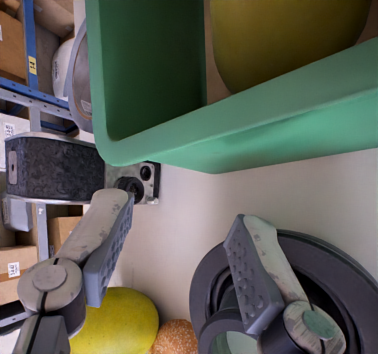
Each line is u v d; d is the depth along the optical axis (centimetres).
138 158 9.0
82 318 5.1
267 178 15.4
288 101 5.4
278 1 7.6
